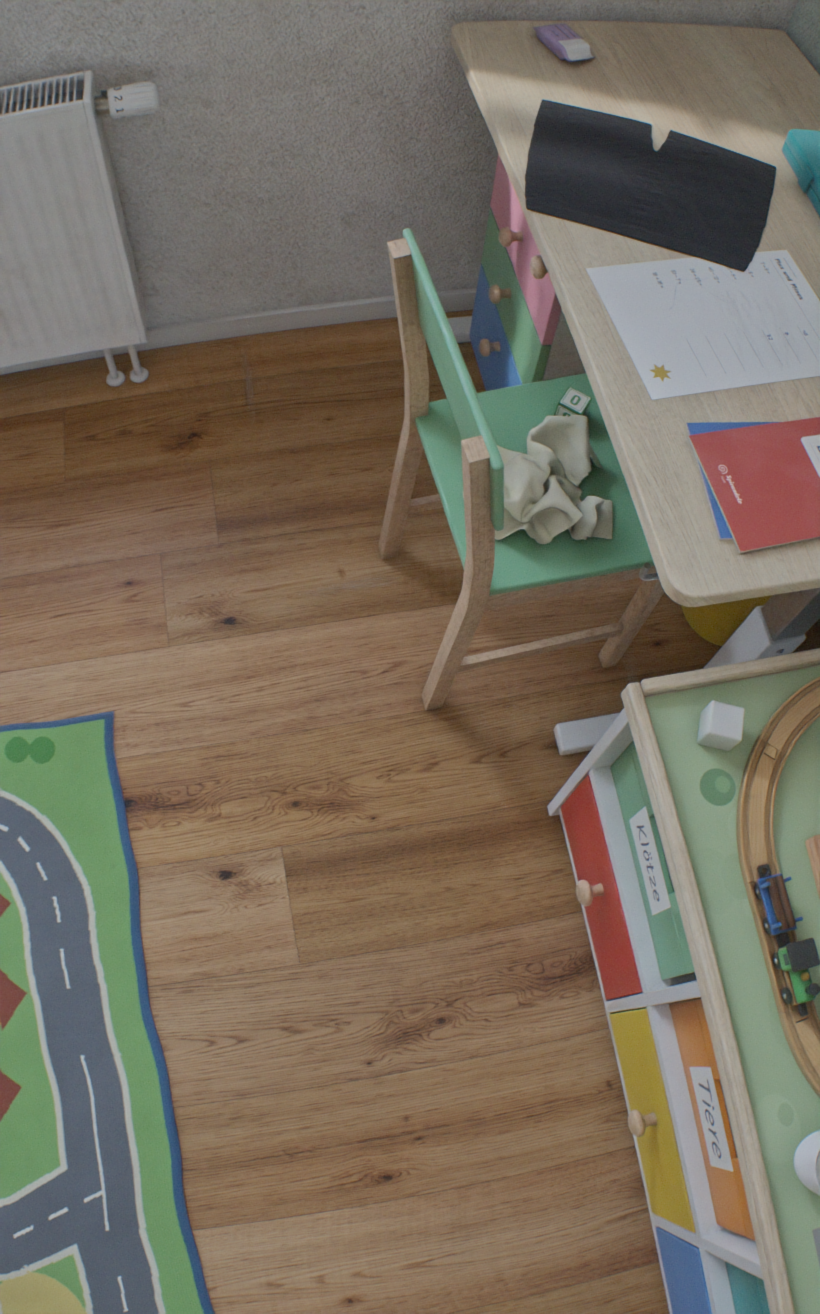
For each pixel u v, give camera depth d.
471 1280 1.229
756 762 1.020
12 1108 1.301
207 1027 1.374
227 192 1.587
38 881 1.449
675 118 1.236
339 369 1.891
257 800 1.524
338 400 1.858
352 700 1.600
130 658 1.618
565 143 1.190
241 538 1.722
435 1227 1.261
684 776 1.020
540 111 1.220
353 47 1.356
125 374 1.874
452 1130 1.322
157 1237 1.234
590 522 1.249
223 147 1.494
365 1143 1.311
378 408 1.853
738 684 1.067
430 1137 1.317
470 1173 1.296
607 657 1.603
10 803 1.499
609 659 1.602
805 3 1.325
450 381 1.046
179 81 1.355
